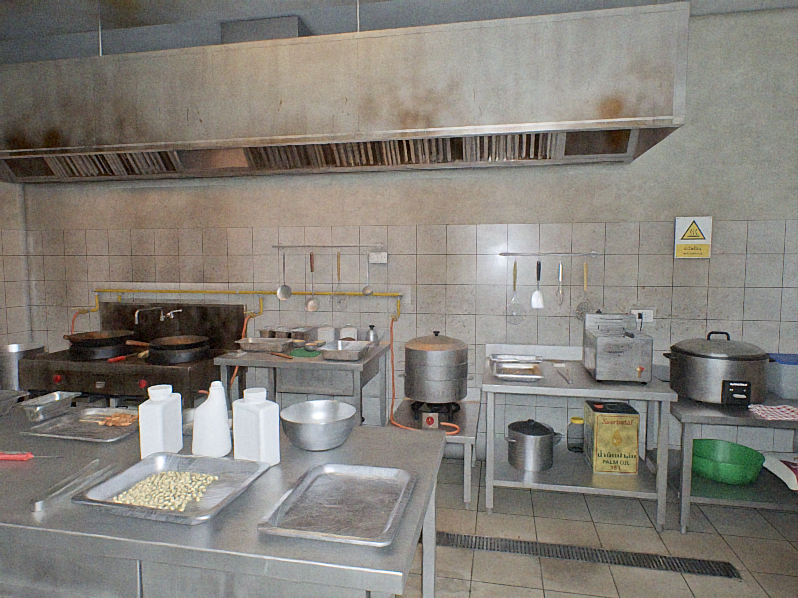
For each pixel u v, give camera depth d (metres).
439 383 2.833
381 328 3.384
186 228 3.684
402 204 3.359
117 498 1.094
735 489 2.535
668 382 3.031
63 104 2.709
